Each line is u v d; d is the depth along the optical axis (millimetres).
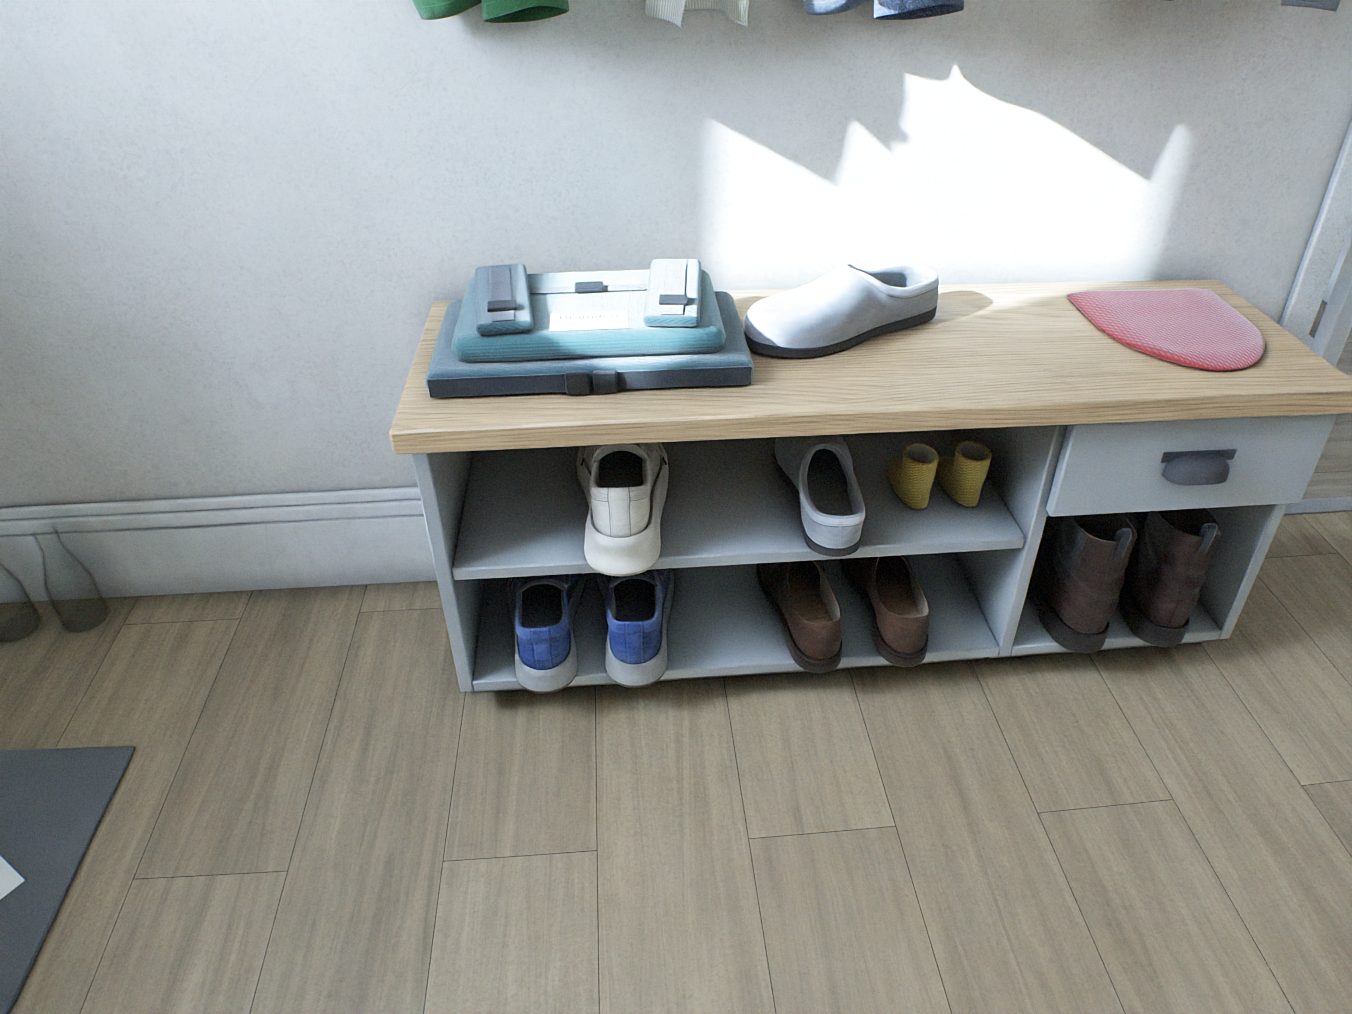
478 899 1065
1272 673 1362
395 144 1145
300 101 1105
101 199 1143
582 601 1377
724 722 1283
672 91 1143
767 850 1122
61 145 1101
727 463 1334
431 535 1103
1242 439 1116
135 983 972
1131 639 1326
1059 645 1317
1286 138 1249
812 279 1303
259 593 1485
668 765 1223
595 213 1220
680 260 1163
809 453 1216
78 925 1022
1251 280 1369
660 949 1020
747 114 1168
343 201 1178
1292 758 1234
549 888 1078
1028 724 1283
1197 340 1157
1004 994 980
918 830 1146
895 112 1184
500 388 1031
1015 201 1266
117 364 1269
